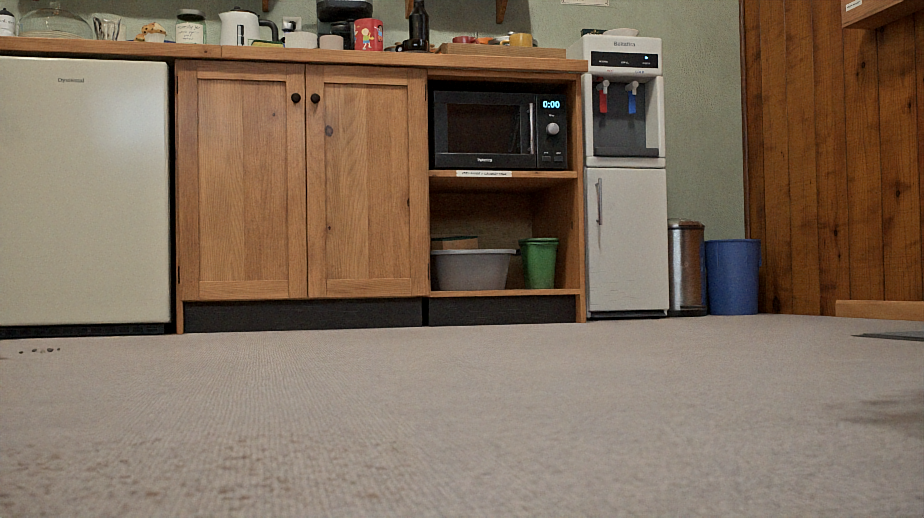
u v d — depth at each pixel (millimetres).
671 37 3782
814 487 594
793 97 3498
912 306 2851
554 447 754
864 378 1234
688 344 1955
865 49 3080
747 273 3524
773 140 3637
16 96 2655
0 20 3071
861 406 965
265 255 2834
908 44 2876
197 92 2804
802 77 3439
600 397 1078
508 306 3066
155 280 2725
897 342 1909
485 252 3049
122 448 784
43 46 2679
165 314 2728
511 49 3029
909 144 2877
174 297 2917
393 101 2939
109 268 2697
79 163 2688
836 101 3238
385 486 618
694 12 3808
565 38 3678
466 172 2998
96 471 686
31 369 1603
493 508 552
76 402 1115
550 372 1391
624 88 3417
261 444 793
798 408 958
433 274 3167
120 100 2719
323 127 2877
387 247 2919
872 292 3059
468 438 806
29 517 550
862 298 3110
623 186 3284
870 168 3062
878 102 3022
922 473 631
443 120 3020
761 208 3729
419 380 1306
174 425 912
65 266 2670
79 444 809
